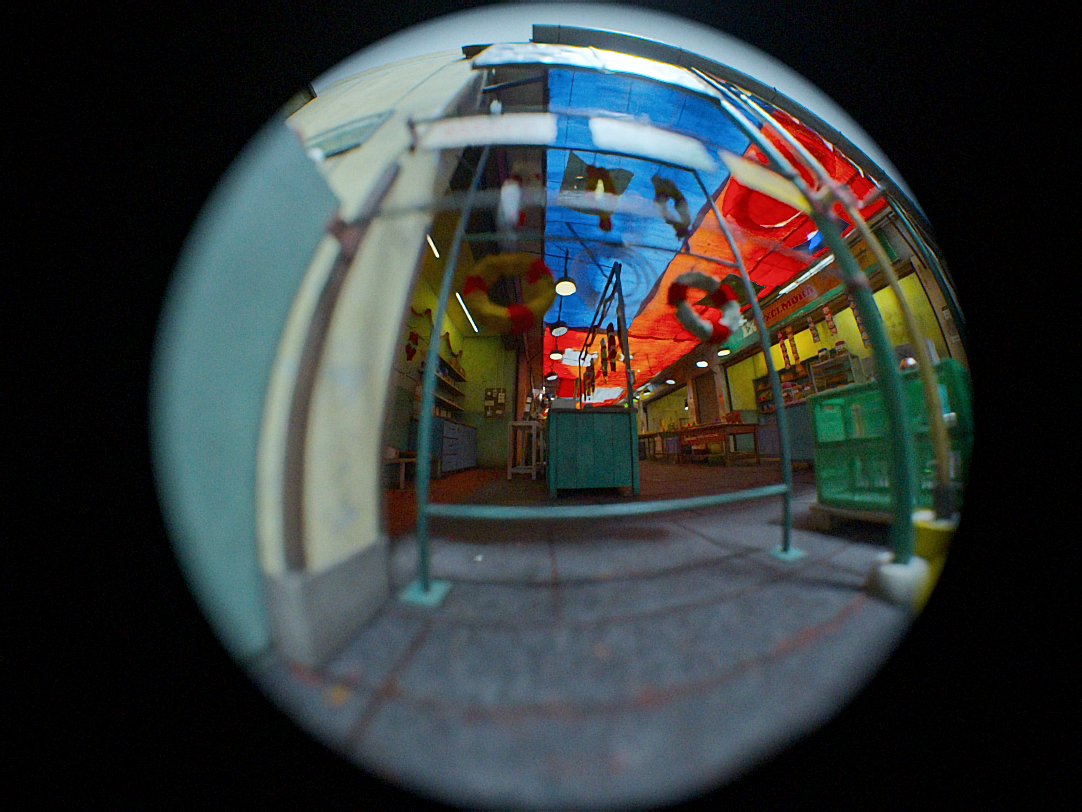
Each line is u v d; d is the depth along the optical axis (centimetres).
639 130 34.9
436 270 266.6
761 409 486.4
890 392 27.2
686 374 644.6
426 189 49.6
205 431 13.7
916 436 32.7
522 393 440.6
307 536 23.2
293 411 23.5
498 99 88.3
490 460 413.6
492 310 62.0
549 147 77.4
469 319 392.2
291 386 24.1
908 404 35.2
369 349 39.6
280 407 23.7
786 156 95.3
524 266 66.6
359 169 34.1
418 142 38.5
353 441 35.7
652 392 865.5
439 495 162.9
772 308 233.3
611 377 679.4
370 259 35.8
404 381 252.8
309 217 24.1
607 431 180.9
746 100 48.2
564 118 107.1
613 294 225.6
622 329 200.3
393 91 48.0
